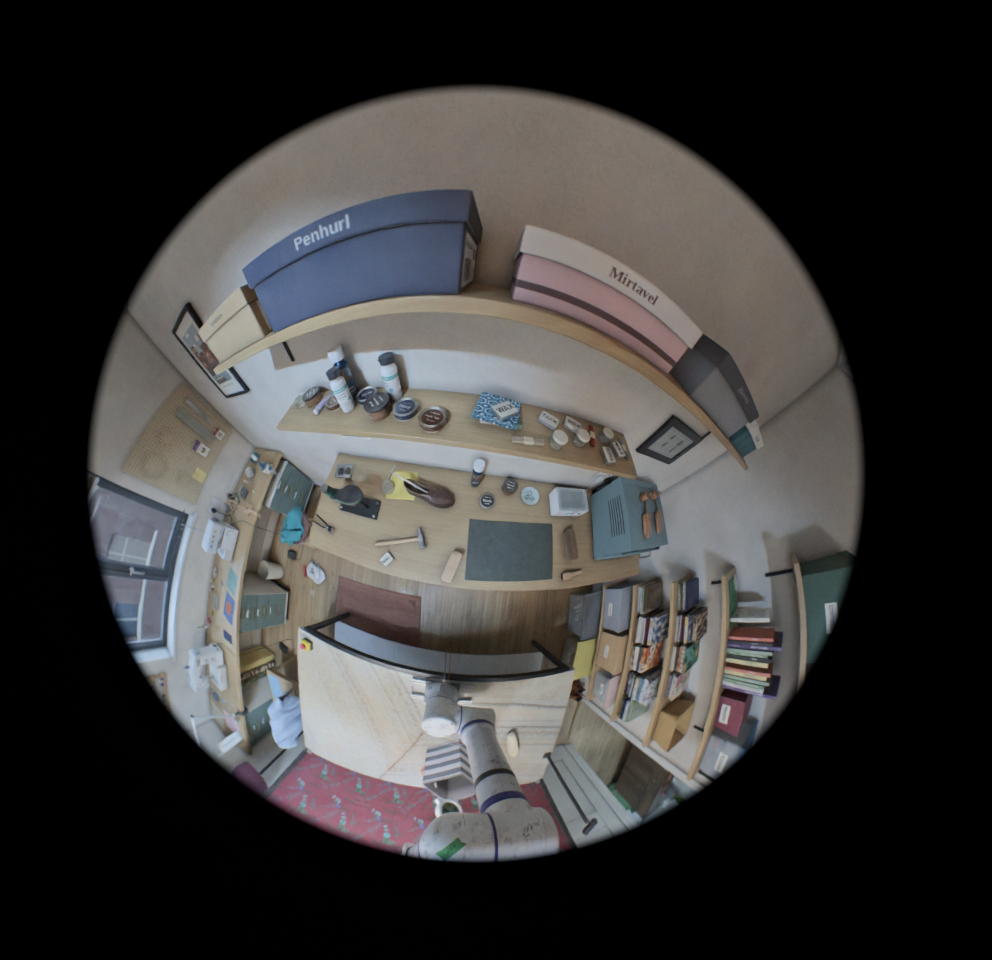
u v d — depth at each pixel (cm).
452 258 10.4
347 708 32.3
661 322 10.8
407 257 9.7
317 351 36.7
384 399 44.9
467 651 116.8
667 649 32.6
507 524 89.9
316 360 39.6
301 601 106.2
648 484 76.4
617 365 35.6
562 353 38.0
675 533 76.5
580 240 12.0
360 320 31.2
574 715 66.9
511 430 49.7
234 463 75.8
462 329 36.1
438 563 78.0
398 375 45.5
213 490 51.5
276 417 64.4
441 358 44.3
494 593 148.0
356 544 75.6
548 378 46.1
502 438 48.0
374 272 10.5
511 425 45.7
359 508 83.1
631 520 65.0
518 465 90.7
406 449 87.9
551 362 41.2
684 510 72.6
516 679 61.3
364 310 14.2
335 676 44.2
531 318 15.4
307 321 13.0
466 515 90.2
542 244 8.4
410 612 129.5
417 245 8.5
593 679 66.3
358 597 126.4
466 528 87.3
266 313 8.9
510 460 87.5
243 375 33.2
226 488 66.7
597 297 12.4
